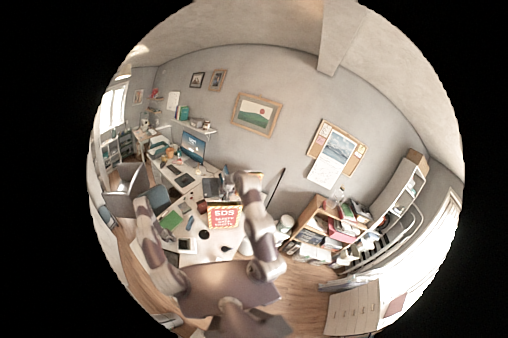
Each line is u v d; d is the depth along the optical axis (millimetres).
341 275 1345
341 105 889
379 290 399
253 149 1316
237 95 1088
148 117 1650
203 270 297
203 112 1266
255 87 1013
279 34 515
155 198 654
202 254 620
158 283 88
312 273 1347
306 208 1407
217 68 963
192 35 364
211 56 879
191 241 611
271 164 1336
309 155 1168
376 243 1075
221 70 950
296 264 1446
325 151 1110
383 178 1024
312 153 1157
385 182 1031
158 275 109
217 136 1363
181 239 585
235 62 904
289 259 1498
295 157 1232
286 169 1315
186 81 1097
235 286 296
